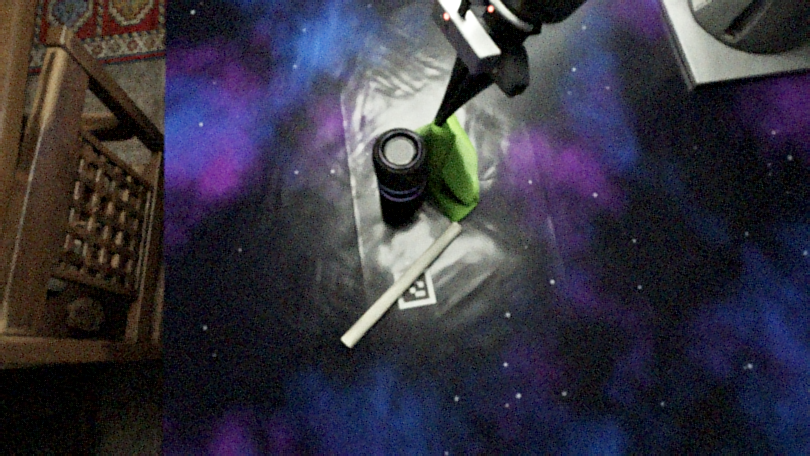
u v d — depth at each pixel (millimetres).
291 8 854
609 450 617
